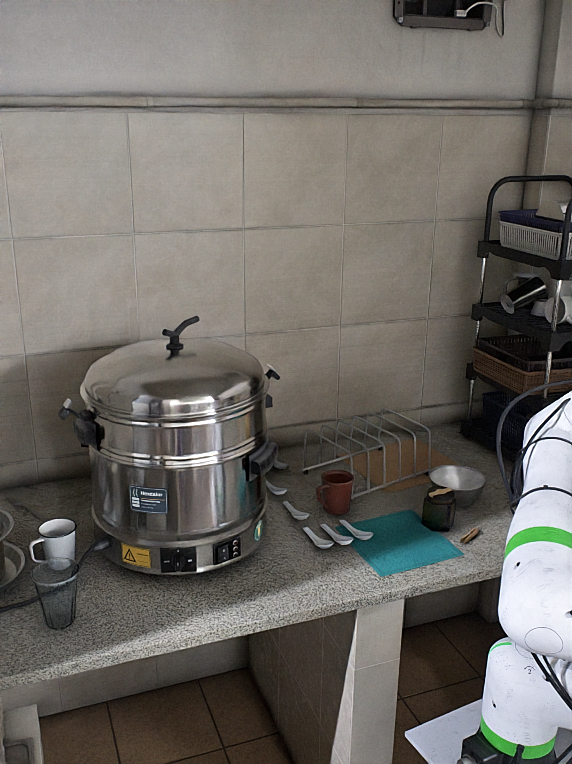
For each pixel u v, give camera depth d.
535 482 1.232
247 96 1.962
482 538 1.834
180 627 1.507
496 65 2.178
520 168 2.308
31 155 1.823
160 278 2.028
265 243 2.099
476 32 2.125
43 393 2.016
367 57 2.040
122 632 1.492
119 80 1.844
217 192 2.008
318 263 2.174
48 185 1.858
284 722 2.213
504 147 2.266
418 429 2.470
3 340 1.937
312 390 2.300
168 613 1.549
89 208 1.908
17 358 1.963
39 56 1.768
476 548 1.792
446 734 1.498
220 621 1.526
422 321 2.359
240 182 2.021
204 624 1.517
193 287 2.067
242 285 2.115
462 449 2.324
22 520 1.899
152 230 1.980
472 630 2.741
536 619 0.999
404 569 1.705
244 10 1.893
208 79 1.915
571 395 1.342
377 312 2.293
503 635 2.715
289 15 1.935
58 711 2.346
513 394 2.147
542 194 2.270
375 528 1.873
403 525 1.888
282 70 1.972
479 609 2.826
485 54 2.156
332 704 1.821
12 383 1.979
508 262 2.401
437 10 2.139
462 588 2.785
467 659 2.594
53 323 1.967
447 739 1.486
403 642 2.675
